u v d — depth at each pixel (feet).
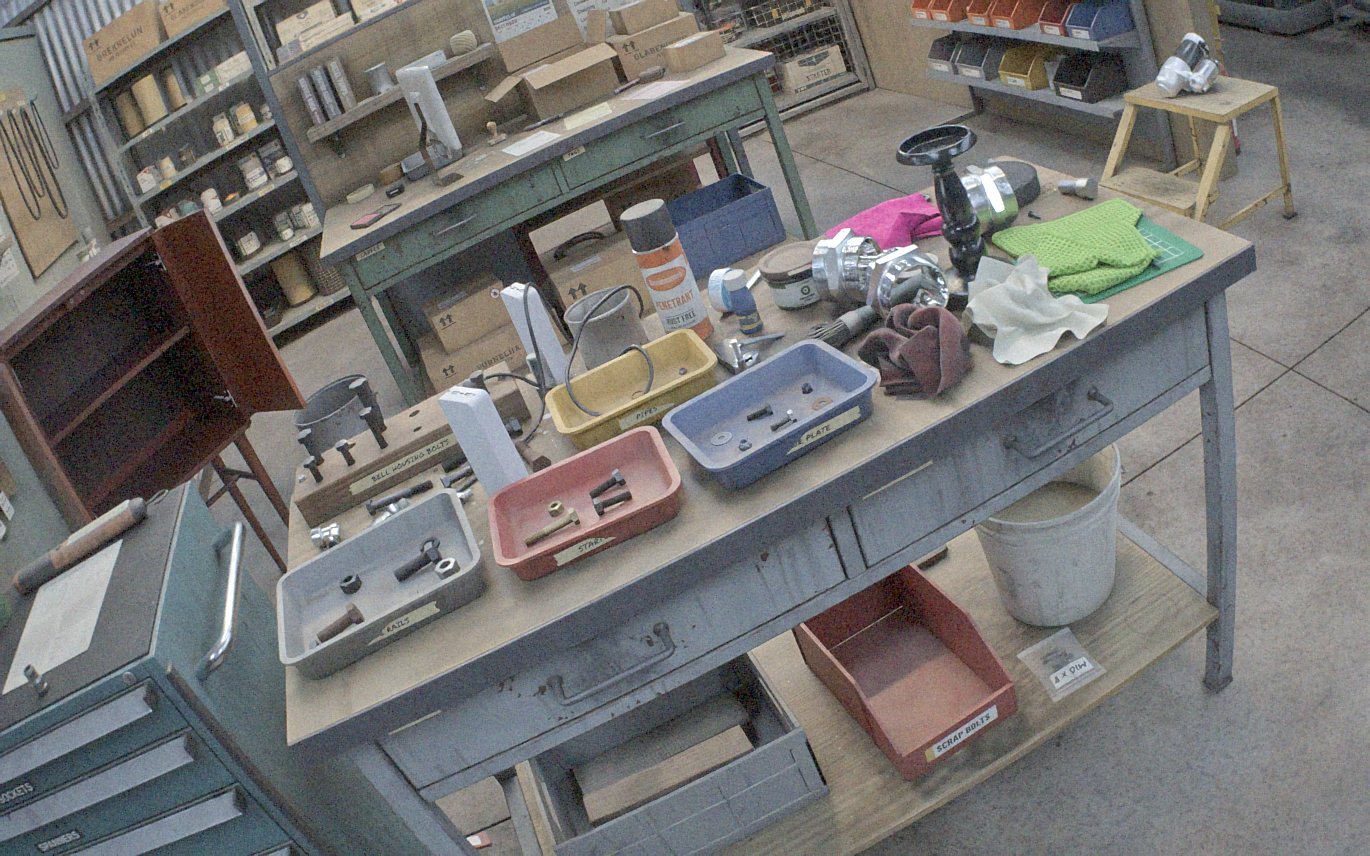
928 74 14.523
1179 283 3.735
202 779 3.414
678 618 3.616
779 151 10.478
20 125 12.497
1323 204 9.406
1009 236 4.469
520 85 10.783
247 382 8.457
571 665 3.539
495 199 9.671
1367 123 10.760
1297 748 4.595
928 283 4.169
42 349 7.851
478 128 11.563
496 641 3.291
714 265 11.185
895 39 16.664
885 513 3.757
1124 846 4.617
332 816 4.096
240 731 3.620
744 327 4.579
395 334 11.903
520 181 9.689
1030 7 11.823
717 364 4.440
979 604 5.623
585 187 9.939
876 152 15.059
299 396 8.227
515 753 3.609
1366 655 4.851
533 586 3.494
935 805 4.581
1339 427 6.577
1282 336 7.793
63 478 6.331
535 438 4.428
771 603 3.734
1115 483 4.837
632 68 11.024
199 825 3.390
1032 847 4.863
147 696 3.120
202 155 16.409
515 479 3.935
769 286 4.643
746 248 11.252
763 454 3.533
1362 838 3.863
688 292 4.582
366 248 9.394
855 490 3.506
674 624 3.621
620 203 13.436
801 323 4.507
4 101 11.878
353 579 3.803
